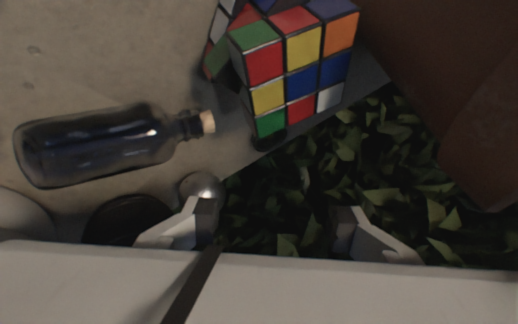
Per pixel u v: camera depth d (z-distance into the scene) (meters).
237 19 0.129
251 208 0.614
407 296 0.074
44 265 0.077
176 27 0.142
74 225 0.229
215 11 0.145
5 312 0.064
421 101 0.130
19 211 0.162
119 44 0.137
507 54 0.083
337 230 0.120
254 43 0.106
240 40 0.109
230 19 0.131
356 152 0.562
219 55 0.131
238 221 0.508
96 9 0.122
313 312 0.068
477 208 0.389
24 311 0.064
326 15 0.111
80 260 0.079
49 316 0.064
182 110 0.186
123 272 0.076
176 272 0.077
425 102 0.126
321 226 0.442
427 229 0.490
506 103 0.081
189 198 0.129
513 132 0.082
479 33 0.090
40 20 0.116
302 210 0.576
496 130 0.087
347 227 0.119
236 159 0.258
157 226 0.108
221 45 0.132
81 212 0.220
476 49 0.092
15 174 0.168
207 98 0.187
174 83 0.167
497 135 0.087
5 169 0.162
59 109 0.149
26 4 0.110
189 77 0.169
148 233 0.103
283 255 0.412
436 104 0.118
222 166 0.257
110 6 0.123
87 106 0.154
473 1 0.091
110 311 0.066
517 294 0.076
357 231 0.118
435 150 0.471
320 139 0.645
